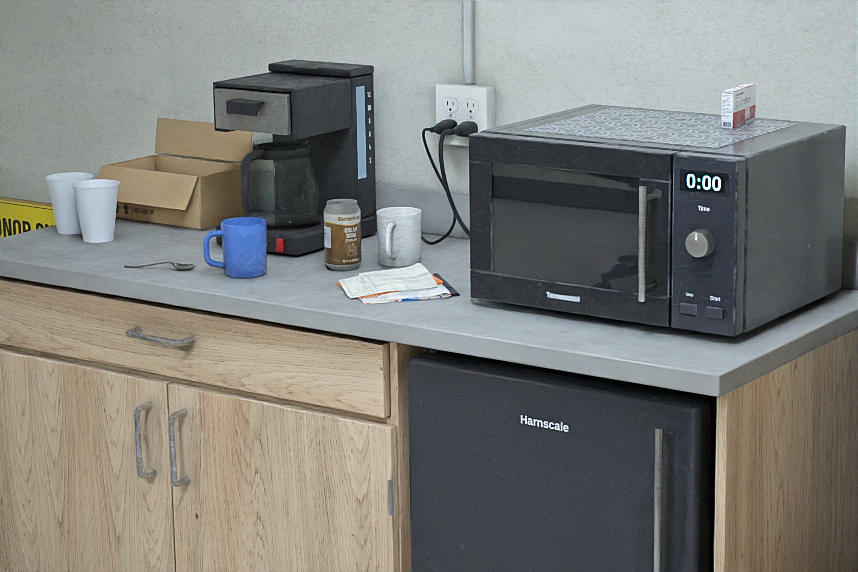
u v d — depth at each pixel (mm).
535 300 3385
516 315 3397
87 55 4500
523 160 3345
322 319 3454
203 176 4097
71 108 4560
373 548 3526
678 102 3681
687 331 3280
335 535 3571
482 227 3418
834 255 3447
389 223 3722
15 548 4064
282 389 3582
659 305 3250
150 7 4367
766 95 3578
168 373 3734
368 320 3397
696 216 3181
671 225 3216
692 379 3061
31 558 4042
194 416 3711
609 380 3259
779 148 3231
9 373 3975
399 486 3493
